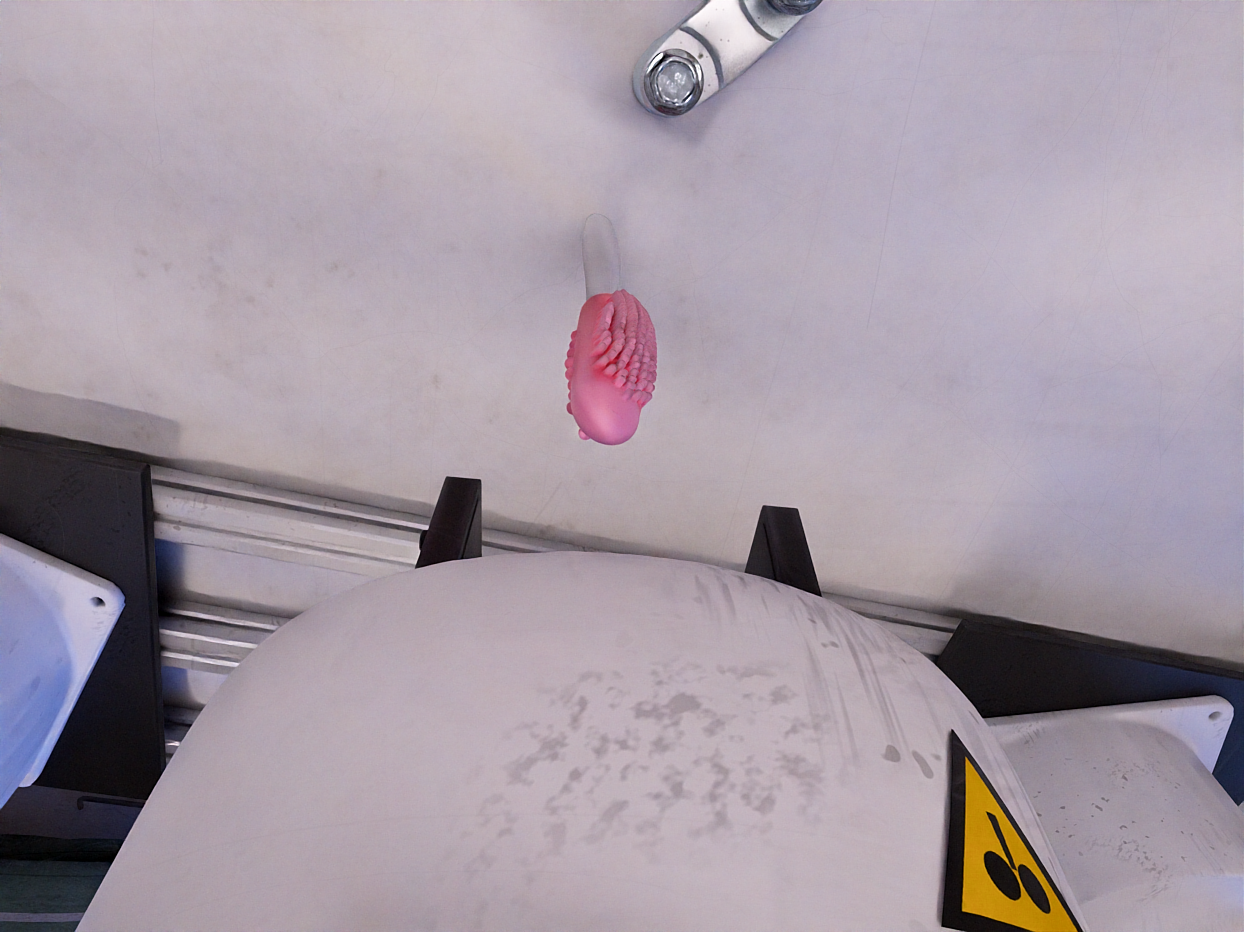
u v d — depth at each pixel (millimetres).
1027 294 270
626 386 127
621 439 126
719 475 304
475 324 271
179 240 255
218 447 293
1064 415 294
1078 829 293
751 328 274
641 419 291
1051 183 252
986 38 231
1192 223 260
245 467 297
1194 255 265
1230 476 309
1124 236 261
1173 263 266
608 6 225
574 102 237
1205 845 278
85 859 1271
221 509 283
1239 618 346
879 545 322
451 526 85
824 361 281
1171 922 275
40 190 247
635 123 241
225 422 288
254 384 281
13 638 270
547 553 65
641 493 307
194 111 236
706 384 284
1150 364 284
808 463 302
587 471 301
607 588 59
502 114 239
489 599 58
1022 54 234
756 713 50
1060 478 308
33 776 334
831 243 260
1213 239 262
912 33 230
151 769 340
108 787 345
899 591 334
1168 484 310
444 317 270
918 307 272
